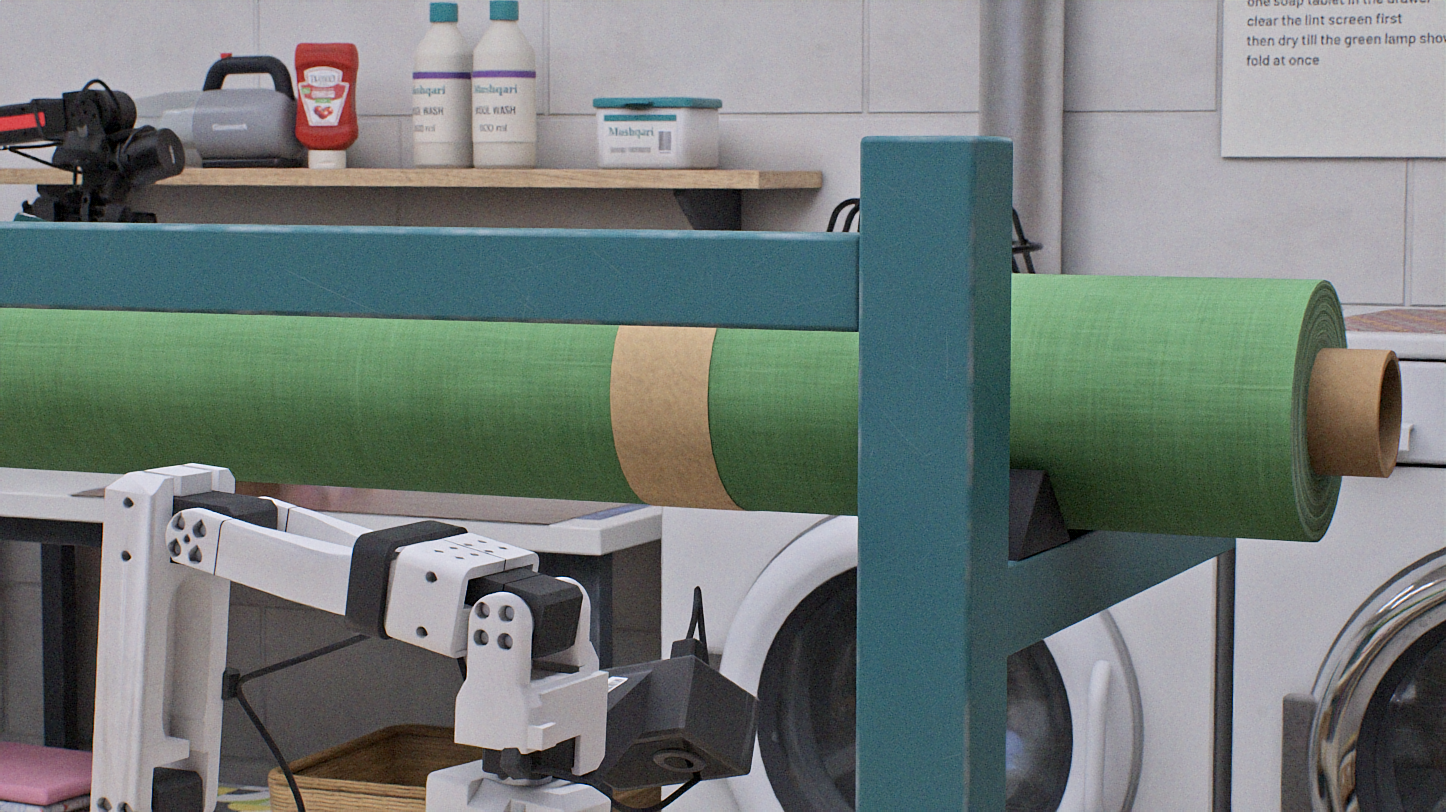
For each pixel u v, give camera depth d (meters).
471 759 3.668
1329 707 2.706
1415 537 2.705
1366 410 1.219
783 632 2.948
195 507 1.077
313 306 1.273
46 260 1.332
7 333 1.482
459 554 1.029
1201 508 1.239
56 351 1.467
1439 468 2.694
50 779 3.707
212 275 1.294
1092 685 2.763
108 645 1.085
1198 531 1.259
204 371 1.429
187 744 1.109
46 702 4.086
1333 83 3.313
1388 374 1.259
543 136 3.756
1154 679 2.823
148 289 1.310
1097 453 1.242
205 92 3.816
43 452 1.499
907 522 1.158
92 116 3.565
